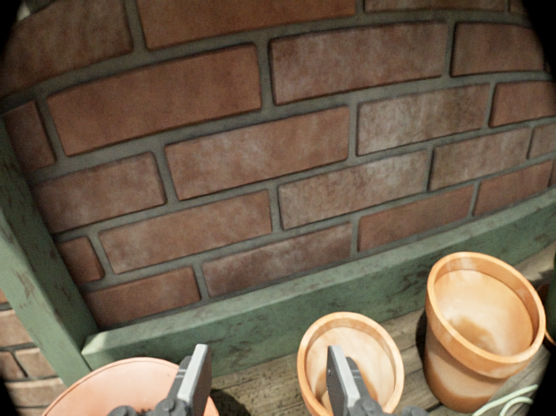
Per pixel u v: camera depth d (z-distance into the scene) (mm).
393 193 397
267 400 341
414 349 363
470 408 278
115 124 277
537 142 431
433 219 444
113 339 323
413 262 368
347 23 292
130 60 262
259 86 297
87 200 304
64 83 254
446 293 326
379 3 283
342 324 308
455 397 279
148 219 336
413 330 385
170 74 270
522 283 270
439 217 446
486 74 356
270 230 380
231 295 422
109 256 342
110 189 305
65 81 254
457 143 389
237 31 268
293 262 412
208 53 272
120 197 312
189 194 328
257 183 351
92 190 301
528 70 363
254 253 388
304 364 277
